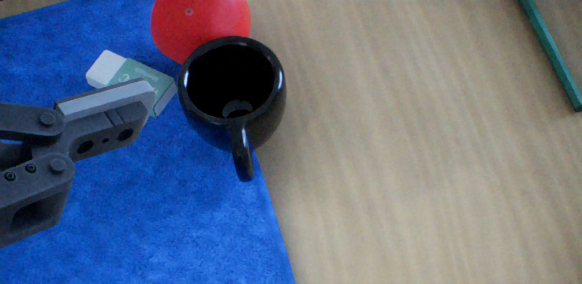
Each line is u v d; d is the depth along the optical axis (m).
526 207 0.866
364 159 0.892
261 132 0.859
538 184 0.872
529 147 0.885
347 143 0.898
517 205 0.867
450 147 0.890
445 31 0.931
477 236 0.859
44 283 0.867
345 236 0.868
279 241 0.866
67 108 0.474
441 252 0.857
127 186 0.894
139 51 0.941
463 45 0.925
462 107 0.903
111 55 0.927
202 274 0.860
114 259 0.870
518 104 0.900
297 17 0.947
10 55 0.950
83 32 0.953
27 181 0.449
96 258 0.872
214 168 0.894
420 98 0.909
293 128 0.907
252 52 0.868
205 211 0.880
